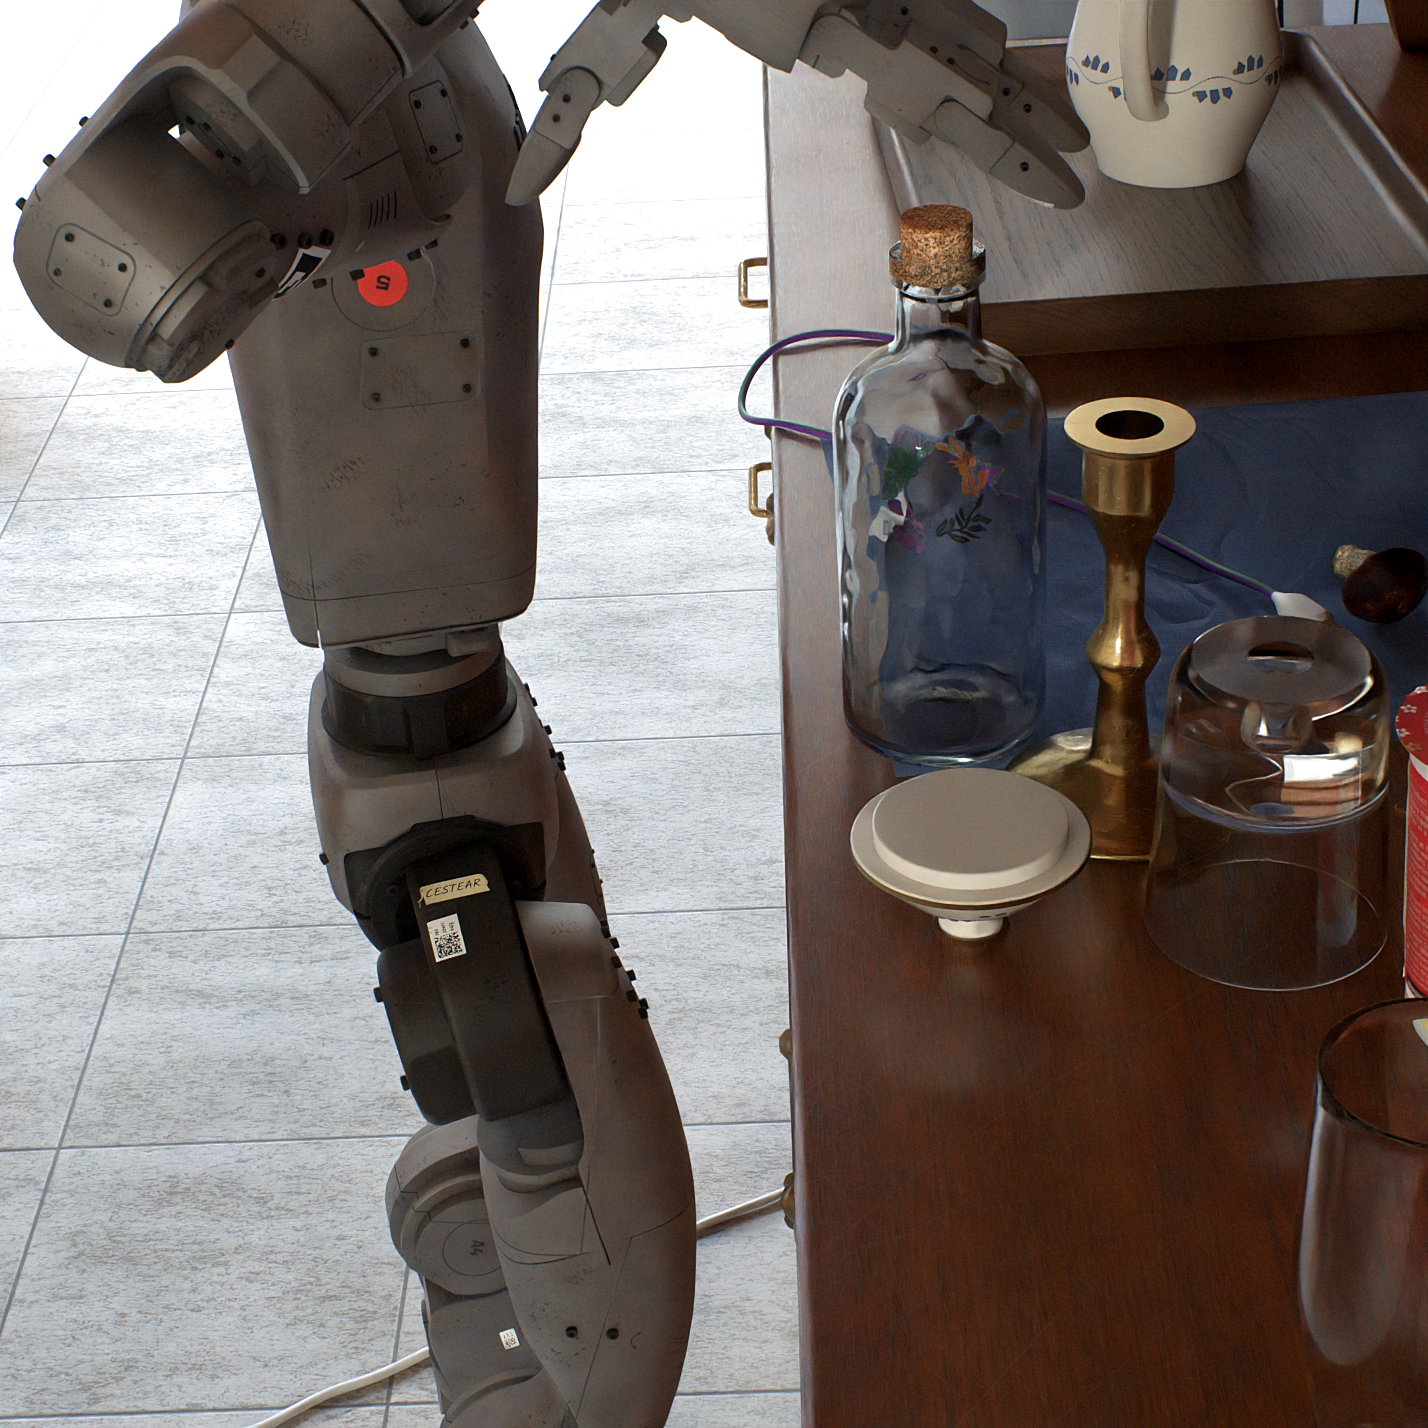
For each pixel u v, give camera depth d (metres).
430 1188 1.635
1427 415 1.280
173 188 0.886
